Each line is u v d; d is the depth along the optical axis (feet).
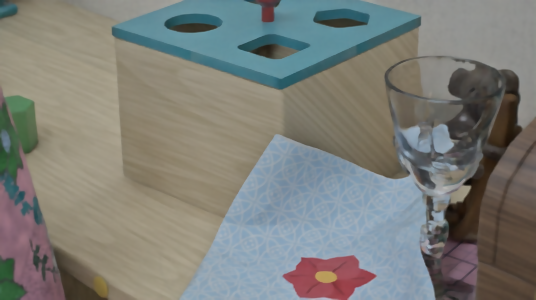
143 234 2.869
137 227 2.900
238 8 3.089
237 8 3.089
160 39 2.882
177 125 2.935
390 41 2.952
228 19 3.011
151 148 3.032
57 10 4.397
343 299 2.577
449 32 3.234
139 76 2.968
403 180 2.888
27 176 2.663
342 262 2.719
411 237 2.572
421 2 3.271
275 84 2.666
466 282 2.643
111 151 3.290
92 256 2.775
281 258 2.754
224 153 2.856
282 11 3.065
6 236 2.595
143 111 3.003
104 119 3.488
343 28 2.945
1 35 4.158
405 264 2.576
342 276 2.664
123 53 2.979
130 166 3.115
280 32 2.921
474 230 2.797
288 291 2.602
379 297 2.560
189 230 2.886
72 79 3.774
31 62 3.914
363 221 2.839
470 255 2.750
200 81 2.825
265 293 2.595
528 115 3.132
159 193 3.062
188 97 2.873
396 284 2.572
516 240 1.850
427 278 2.464
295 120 2.733
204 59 2.791
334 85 2.816
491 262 1.903
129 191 3.073
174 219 2.936
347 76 2.847
